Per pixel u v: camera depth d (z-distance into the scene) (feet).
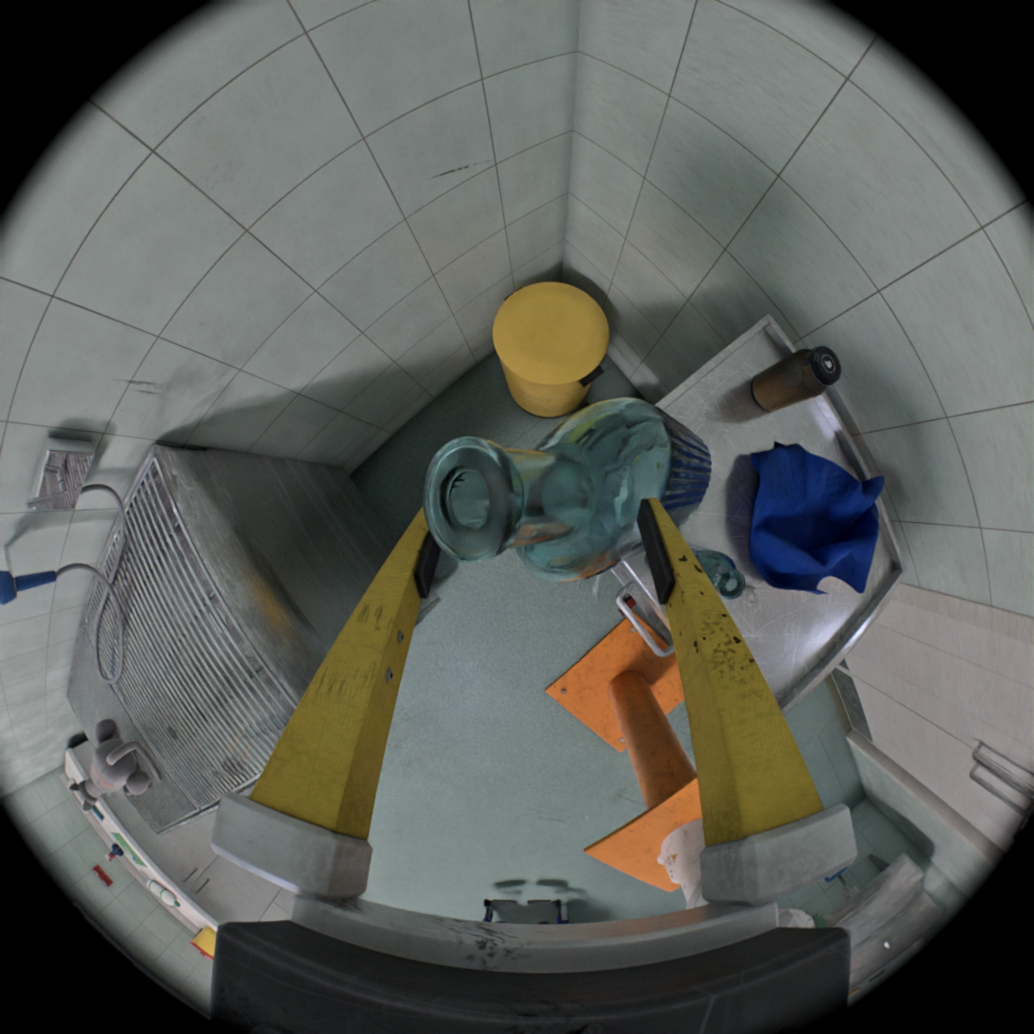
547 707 4.375
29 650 1.063
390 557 0.278
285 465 2.907
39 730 1.316
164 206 0.638
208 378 1.590
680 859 1.565
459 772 4.479
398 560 0.275
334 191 1.204
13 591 0.645
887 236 0.691
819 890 3.003
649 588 1.503
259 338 1.684
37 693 1.239
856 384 1.390
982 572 0.943
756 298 1.664
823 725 4.151
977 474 0.835
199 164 0.609
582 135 1.590
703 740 0.182
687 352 2.740
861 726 3.675
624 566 1.671
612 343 3.849
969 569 1.048
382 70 0.711
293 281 1.533
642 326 3.048
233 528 1.828
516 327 2.850
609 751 4.351
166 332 1.123
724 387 1.456
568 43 0.868
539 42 0.828
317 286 1.694
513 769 4.432
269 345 1.794
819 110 0.488
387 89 0.822
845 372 1.417
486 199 1.896
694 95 0.841
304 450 3.130
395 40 0.584
